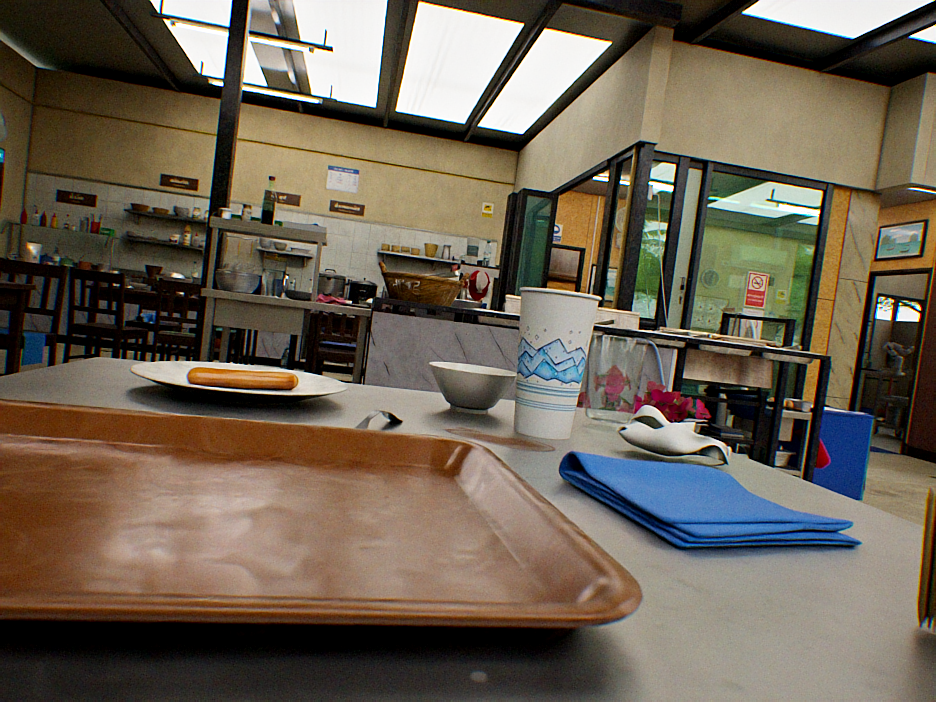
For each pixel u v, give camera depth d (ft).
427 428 2.151
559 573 0.929
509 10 16.504
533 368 2.242
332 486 1.302
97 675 0.611
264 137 26.767
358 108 26.340
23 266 13.234
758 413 12.339
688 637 0.849
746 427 13.793
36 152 25.372
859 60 16.728
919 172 16.408
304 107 26.829
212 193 12.916
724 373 12.091
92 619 0.602
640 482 1.576
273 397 2.106
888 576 1.209
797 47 16.461
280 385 2.454
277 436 1.527
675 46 16.300
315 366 17.595
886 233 24.849
